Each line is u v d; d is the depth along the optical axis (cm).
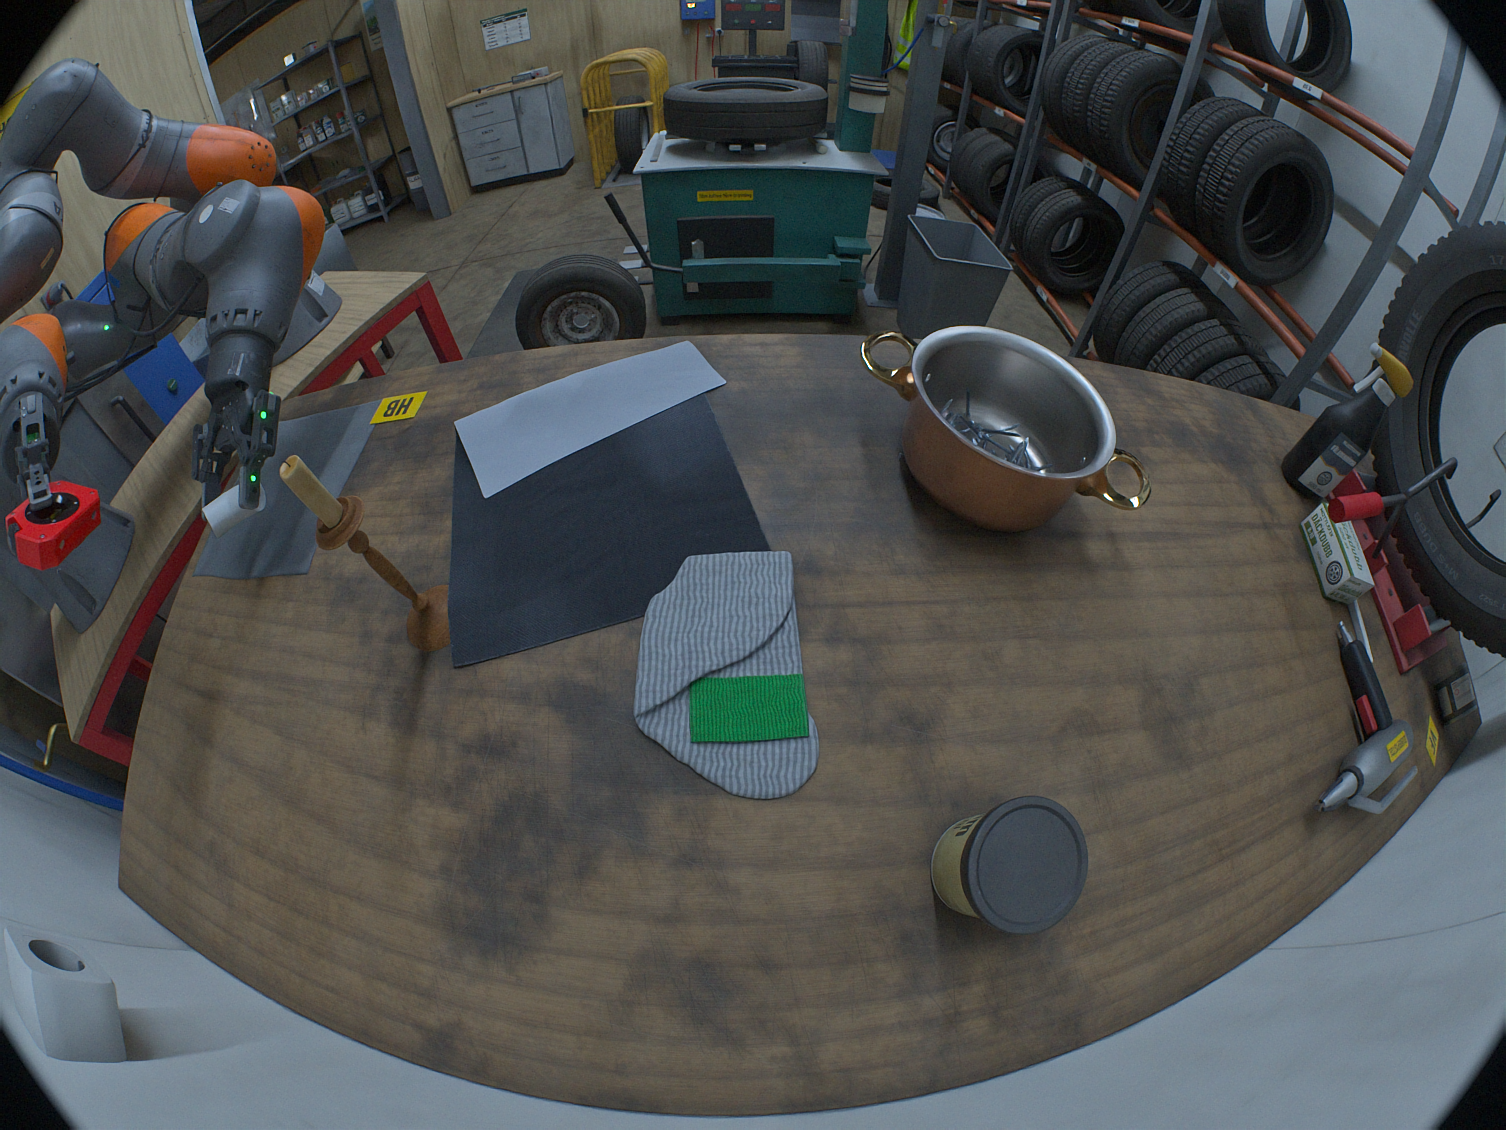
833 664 35.7
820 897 27.7
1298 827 26.0
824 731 33.3
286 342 62.4
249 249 27.4
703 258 167.7
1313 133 65.4
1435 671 31.0
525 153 308.4
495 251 258.1
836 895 27.8
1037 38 164.6
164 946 15.8
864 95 125.0
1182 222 118.6
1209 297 127.2
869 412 48.8
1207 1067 11.8
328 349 63.9
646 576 39.0
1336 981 10.6
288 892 24.2
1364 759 24.2
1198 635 36.4
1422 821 19.1
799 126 136.4
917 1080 20.9
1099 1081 15.9
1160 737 32.0
